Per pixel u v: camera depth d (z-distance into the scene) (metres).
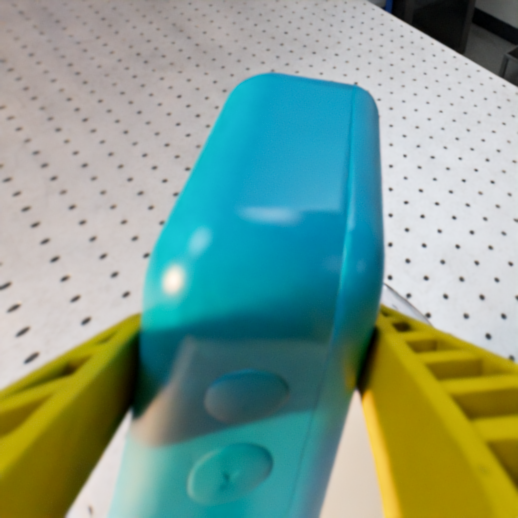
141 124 0.584
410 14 1.848
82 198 0.493
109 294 0.420
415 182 0.558
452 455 0.052
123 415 0.093
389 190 0.551
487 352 0.078
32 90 0.613
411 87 0.707
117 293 0.421
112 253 0.449
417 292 0.449
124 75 0.655
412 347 0.084
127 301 0.416
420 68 0.750
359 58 0.753
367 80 0.708
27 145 0.542
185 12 0.804
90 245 0.453
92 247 0.452
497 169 0.590
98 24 0.746
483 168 0.589
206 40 0.745
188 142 0.569
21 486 0.062
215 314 0.076
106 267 0.438
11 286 0.426
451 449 0.053
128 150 0.549
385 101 0.673
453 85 0.723
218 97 0.640
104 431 0.084
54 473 0.069
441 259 0.481
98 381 0.074
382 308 0.103
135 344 0.089
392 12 1.862
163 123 0.590
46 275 0.431
